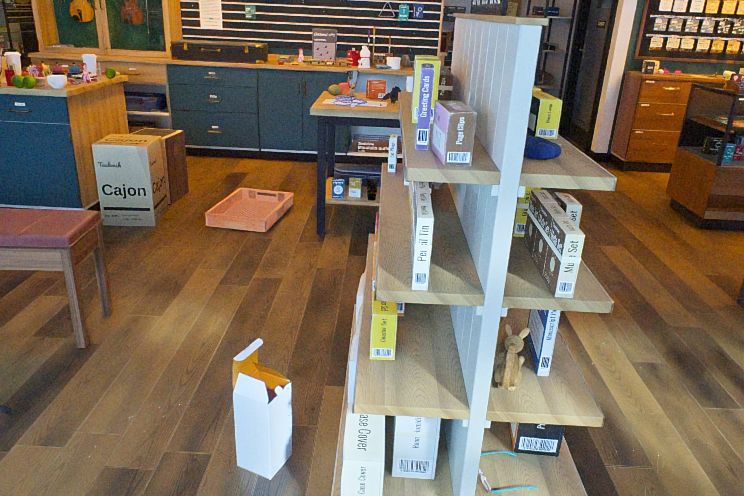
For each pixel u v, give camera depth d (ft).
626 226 13.502
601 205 14.937
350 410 5.336
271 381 5.973
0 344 7.886
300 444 6.342
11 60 12.696
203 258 10.801
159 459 6.046
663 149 18.019
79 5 17.362
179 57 16.622
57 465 5.908
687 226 13.689
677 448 6.543
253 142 17.444
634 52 18.210
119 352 7.831
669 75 17.517
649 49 17.796
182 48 16.530
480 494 5.238
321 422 6.692
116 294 9.351
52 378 7.239
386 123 11.338
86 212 8.129
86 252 7.877
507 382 4.682
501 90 3.985
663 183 17.234
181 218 12.722
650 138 17.904
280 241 11.737
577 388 4.913
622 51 18.209
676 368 8.054
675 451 6.496
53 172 11.672
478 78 5.013
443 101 4.235
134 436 6.346
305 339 8.338
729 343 8.748
